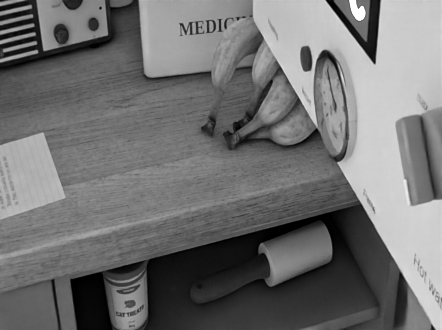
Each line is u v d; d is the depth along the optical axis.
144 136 0.958
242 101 1.012
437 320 0.385
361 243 1.105
